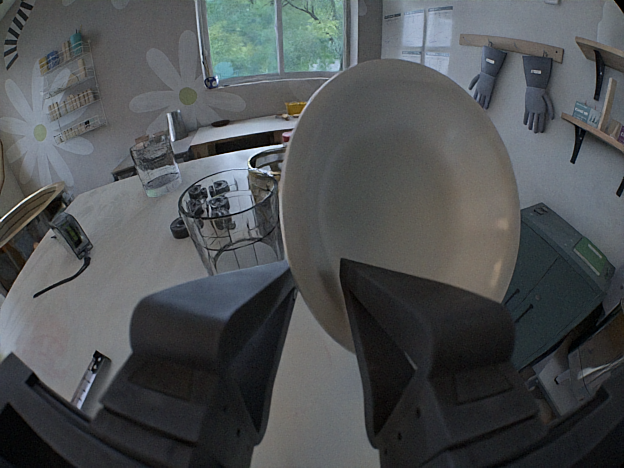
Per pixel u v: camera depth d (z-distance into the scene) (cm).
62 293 20.8
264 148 55.6
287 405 14.3
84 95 97.5
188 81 130.7
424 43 109.2
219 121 155.6
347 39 150.3
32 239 58.9
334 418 13.4
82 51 82.0
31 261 25.2
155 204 36.9
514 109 73.8
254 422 5.3
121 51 97.0
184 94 135.6
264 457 11.2
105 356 14.7
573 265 45.7
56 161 118.7
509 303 75.7
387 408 5.4
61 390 11.6
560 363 49.1
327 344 18.1
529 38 48.2
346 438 12.2
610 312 30.1
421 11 96.7
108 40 87.2
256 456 11.2
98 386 13.2
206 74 140.8
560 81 45.1
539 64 48.5
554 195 66.3
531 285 64.4
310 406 14.2
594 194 46.2
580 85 37.0
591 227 49.8
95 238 29.9
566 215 61.8
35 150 102.8
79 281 22.6
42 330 15.9
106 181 149.9
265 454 11.4
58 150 114.9
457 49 89.3
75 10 58.2
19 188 108.6
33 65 64.1
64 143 114.3
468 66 88.4
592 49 20.4
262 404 5.6
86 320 18.3
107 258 26.2
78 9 59.1
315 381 15.7
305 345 18.1
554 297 53.7
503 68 69.4
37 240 61.6
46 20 48.5
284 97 160.6
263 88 151.7
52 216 69.7
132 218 33.8
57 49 69.4
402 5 107.5
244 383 5.9
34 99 80.3
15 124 79.7
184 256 26.5
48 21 50.2
